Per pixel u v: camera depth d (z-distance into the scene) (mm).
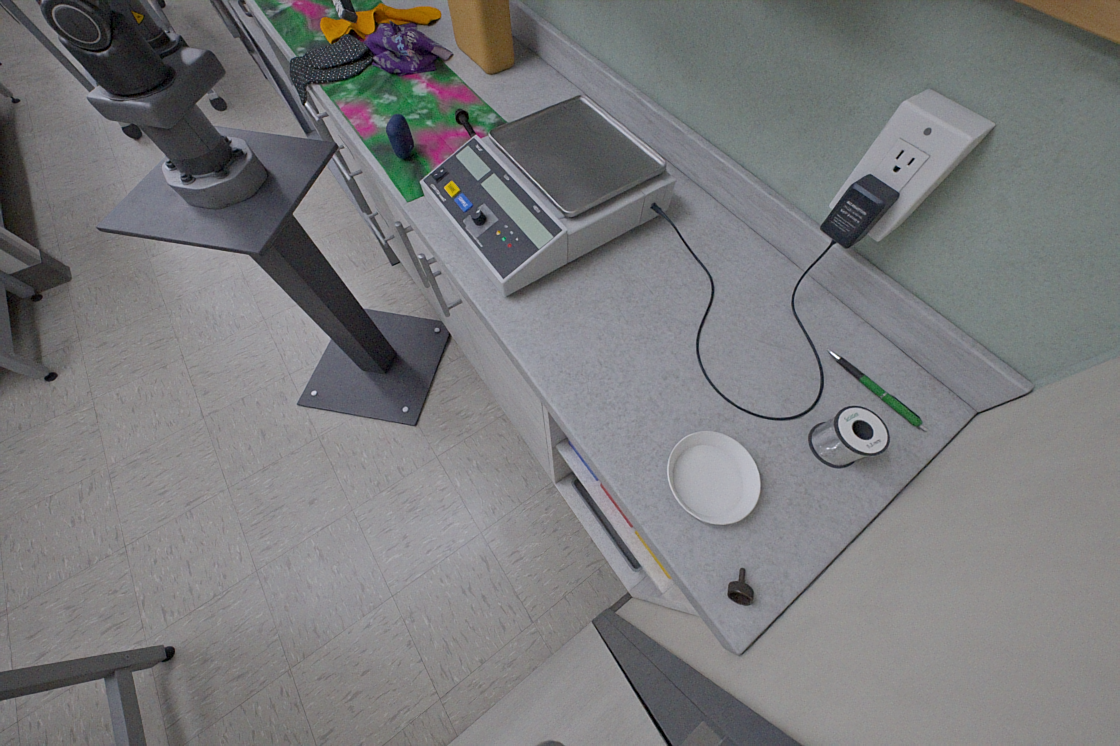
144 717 1035
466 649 1116
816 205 527
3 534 1219
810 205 534
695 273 569
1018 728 160
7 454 1326
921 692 205
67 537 1219
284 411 1416
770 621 380
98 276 1660
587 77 729
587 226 523
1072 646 172
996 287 418
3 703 1041
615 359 503
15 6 1586
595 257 578
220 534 1233
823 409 479
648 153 571
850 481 441
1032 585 214
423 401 1431
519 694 929
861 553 383
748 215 601
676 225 610
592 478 835
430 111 722
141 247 1735
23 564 1184
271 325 1574
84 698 1049
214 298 1625
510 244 518
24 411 1394
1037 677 171
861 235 438
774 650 340
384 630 1132
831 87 445
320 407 1412
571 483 1160
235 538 1229
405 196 623
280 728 1032
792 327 531
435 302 1290
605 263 573
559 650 1088
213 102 2125
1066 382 395
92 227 1780
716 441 446
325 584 1179
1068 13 287
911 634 245
